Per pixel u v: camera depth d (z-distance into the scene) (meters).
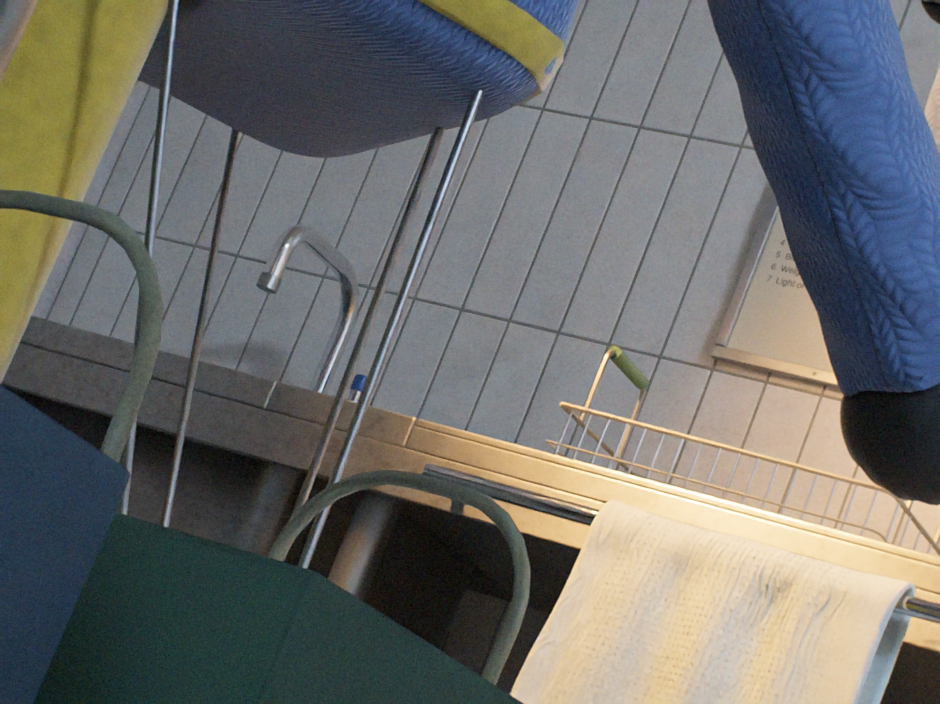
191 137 3.431
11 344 1.538
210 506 2.516
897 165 1.655
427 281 3.185
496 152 3.214
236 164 3.381
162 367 2.510
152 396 2.502
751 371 2.950
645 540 2.150
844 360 1.704
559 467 2.284
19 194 0.728
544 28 1.647
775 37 1.640
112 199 3.448
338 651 0.653
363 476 0.911
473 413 3.086
